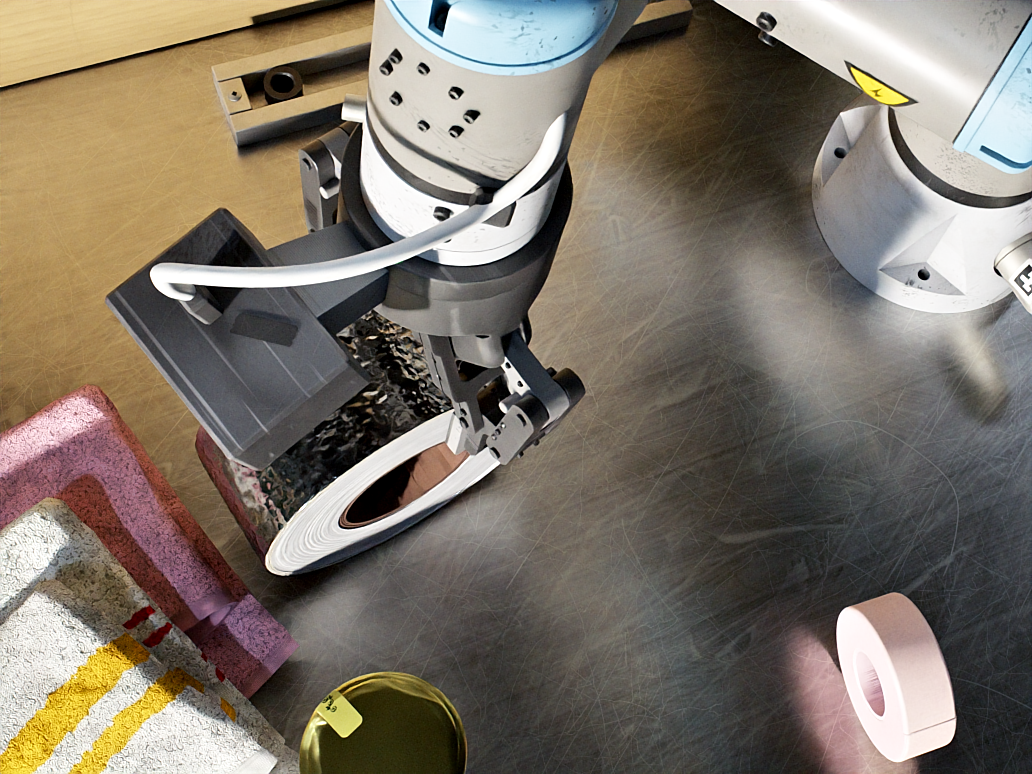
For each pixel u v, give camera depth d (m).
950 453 0.837
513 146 0.475
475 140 0.468
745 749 0.758
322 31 0.874
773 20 0.495
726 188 0.878
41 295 0.788
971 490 0.831
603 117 0.883
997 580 0.813
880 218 0.831
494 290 0.547
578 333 0.828
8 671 0.660
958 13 0.474
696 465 0.811
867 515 0.816
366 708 0.631
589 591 0.775
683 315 0.843
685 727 0.757
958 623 0.801
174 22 0.837
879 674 0.729
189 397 0.509
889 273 0.848
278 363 0.511
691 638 0.775
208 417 0.507
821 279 0.865
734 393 0.830
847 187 0.844
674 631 0.775
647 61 0.902
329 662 0.741
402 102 0.466
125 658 0.673
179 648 0.693
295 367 0.511
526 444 0.621
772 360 0.841
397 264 0.533
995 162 0.498
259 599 0.747
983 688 0.790
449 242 0.523
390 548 0.767
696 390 0.827
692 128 0.890
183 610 0.708
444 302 0.548
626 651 0.767
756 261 0.863
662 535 0.793
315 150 0.615
